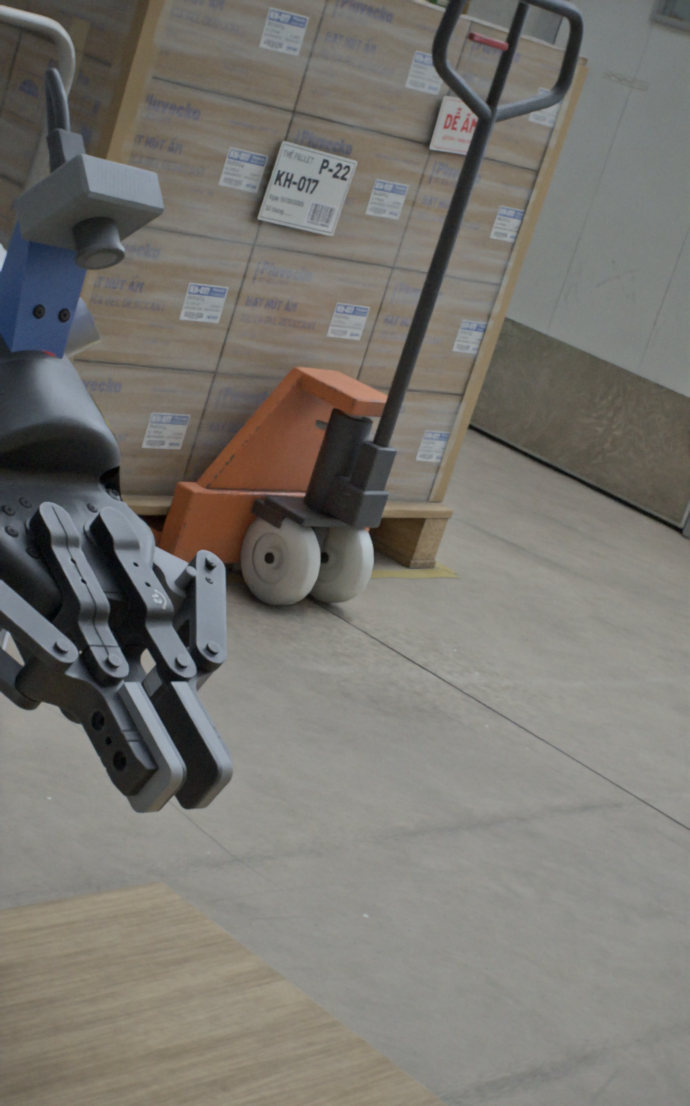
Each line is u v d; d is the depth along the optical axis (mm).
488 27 3810
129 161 3306
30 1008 624
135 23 3213
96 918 693
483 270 4111
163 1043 629
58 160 656
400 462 4179
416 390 4129
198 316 3570
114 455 682
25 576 633
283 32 3432
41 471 666
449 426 4250
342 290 3822
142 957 677
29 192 655
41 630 611
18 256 665
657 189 5526
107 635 630
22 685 614
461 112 3833
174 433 3650
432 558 4328
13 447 649
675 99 5486
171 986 664
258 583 3730
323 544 3840
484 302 4158
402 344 4021
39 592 633
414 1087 651
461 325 4132
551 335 5766
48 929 675
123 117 3251
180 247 3470
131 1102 592
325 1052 655
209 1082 616
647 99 5546
